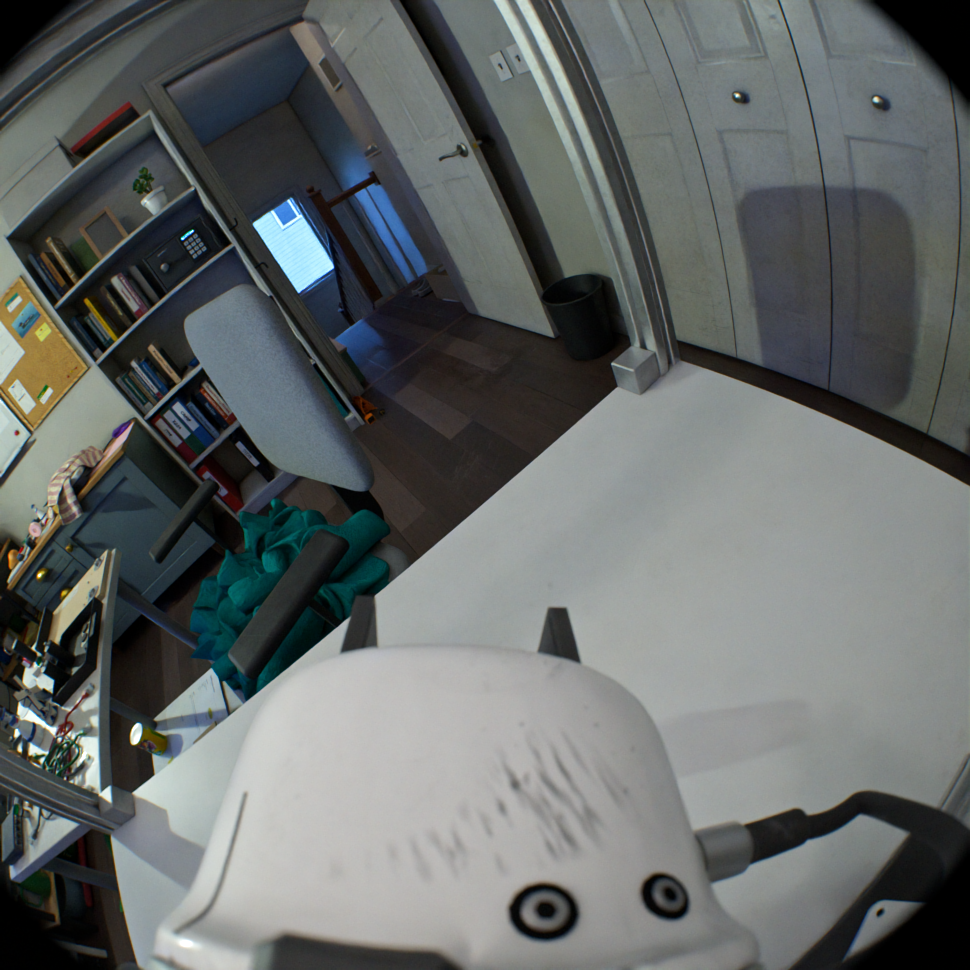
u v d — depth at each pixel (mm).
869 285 827
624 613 341
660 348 481
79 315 1407
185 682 1543
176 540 905
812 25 436
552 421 1672
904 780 153
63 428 1674
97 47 133
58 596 1550
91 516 1554
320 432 720
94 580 855
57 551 1490
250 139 4105
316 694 60
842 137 610
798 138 711
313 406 681
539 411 1743
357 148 3909
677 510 381
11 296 1264
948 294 619
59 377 1570
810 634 257
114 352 1691
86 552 1579
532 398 1818
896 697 192
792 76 588
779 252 1018
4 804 841
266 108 3941
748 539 330
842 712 210
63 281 1253
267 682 680
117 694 1677
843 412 1116
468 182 1654
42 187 997
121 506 1626
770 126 748
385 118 1699
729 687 264
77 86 986
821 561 286
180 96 2121
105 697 586
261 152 4260
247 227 1817
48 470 1687
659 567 353
